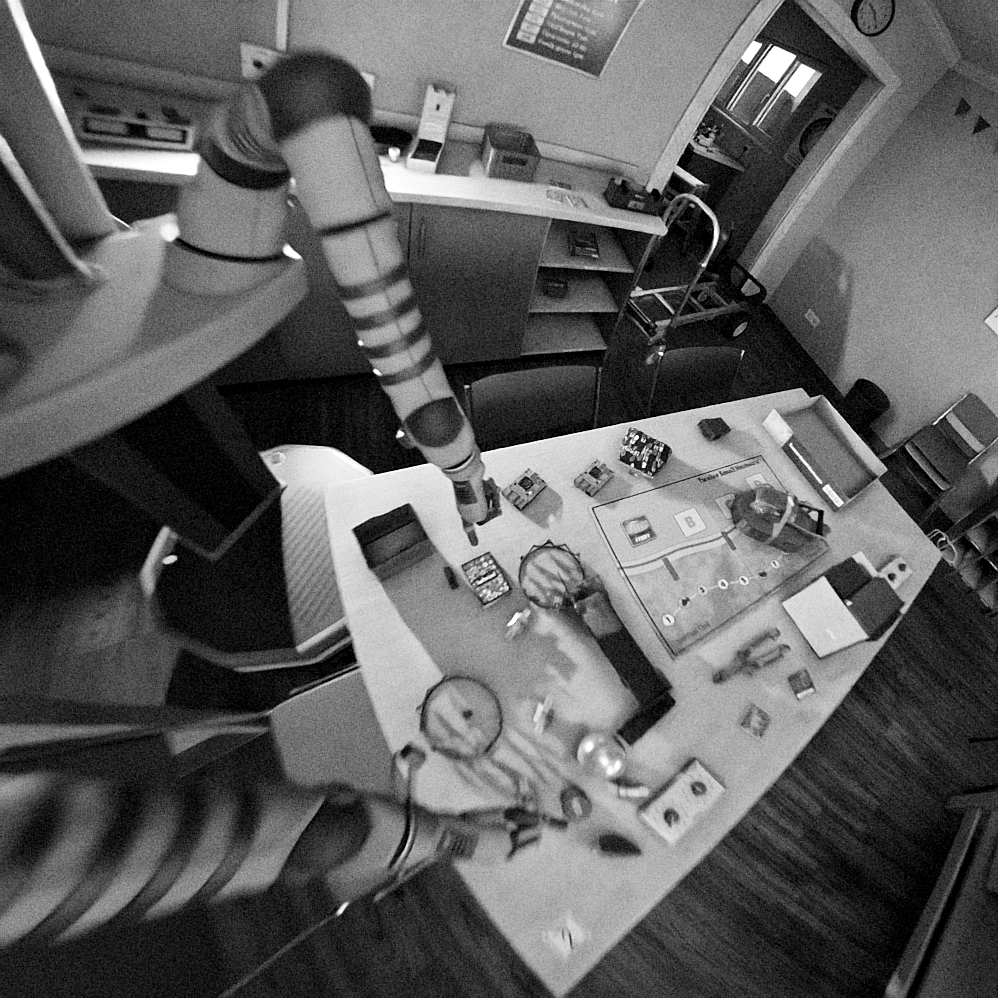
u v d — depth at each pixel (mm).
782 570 909
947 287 2613
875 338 2923
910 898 712
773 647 736
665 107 1447
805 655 766
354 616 232
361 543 292
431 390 277
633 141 1476
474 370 1241
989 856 828
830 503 1193
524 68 866
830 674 762
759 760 520
